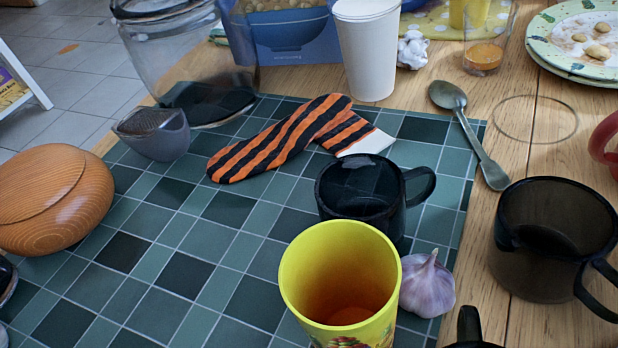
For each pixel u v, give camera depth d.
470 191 0.439
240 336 0.377
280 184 0.500
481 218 0.417
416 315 0.360
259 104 0.623
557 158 0.451
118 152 0.607
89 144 1.961
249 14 0.635
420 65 0.589
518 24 0.643
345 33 0.507
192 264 0.443
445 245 0.401
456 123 0.514
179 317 0.402
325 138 0.530
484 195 0.436
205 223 0.479
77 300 0.439
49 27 3.143
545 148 0.463
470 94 0.551
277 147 0.534
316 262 0.314
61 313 0.432
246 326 0.383
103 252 0.479
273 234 0.450
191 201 0.509
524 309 0.349
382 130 0.531
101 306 0.428
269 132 0.556
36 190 0.438
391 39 0.511
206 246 0.456
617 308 0.335
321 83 0.635
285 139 0.532
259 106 0.619
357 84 0.563
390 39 0.510
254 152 0.538
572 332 0.329
